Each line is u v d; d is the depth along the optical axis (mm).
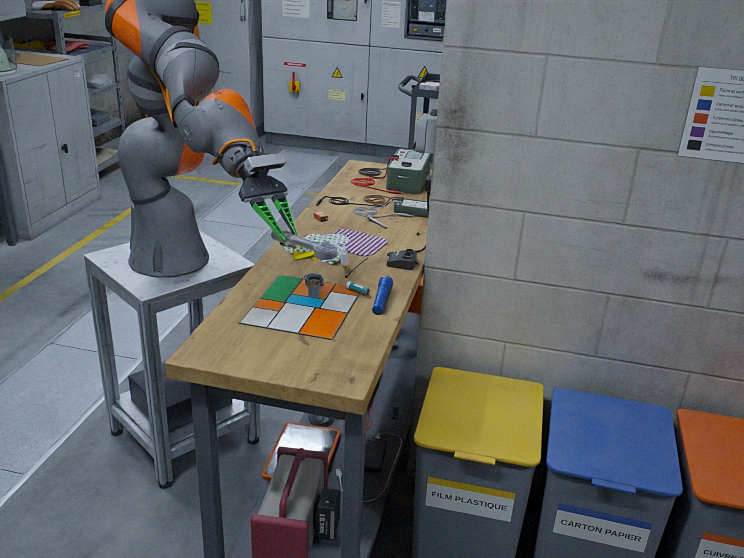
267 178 1655
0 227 4003
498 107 1842
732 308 1918
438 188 1972
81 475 2421
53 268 3715
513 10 1737
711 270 1888
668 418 1981
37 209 4005
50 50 4424
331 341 1714
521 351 2123
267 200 4655
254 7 5384
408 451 2595
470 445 1848
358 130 5465
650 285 1945
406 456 2571
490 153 1897
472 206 1971
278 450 2028
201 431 1710
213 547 1873
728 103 1709
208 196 4681
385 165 2866
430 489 1924
